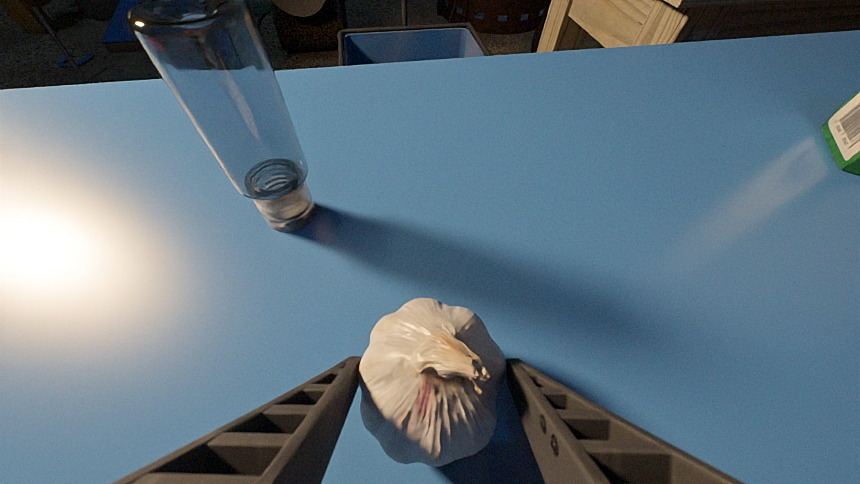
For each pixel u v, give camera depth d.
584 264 0.160
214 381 0.124
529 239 0.169
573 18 0.819
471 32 1.176
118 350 0.131
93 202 0.179
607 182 0.196
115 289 0.147
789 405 0.123
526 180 0.196
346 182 0.192
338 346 0.133
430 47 1.233
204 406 0.119
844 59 0.303
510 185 0.193
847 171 0.206
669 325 0.141
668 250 0.166
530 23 2.469
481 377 0.080
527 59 0.292
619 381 0.127
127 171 0.194
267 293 0.147
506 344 0.135
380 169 0.199
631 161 0.208
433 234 0.169
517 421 0.118
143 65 2.086
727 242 0.170
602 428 0.070
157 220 0.172
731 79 0.276
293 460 0.057
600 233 0.172
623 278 0.155
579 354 0.133
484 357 0.097
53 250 0.159
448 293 0.149
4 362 0.127
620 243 0.168
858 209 0.186
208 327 0.137
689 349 0.135
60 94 0.244
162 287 0.148
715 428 0.118
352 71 0.273
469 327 0.100
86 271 0.152
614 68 0.285
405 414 0.087
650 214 0.181
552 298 0.148
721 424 0.119
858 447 0.115
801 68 0.291
